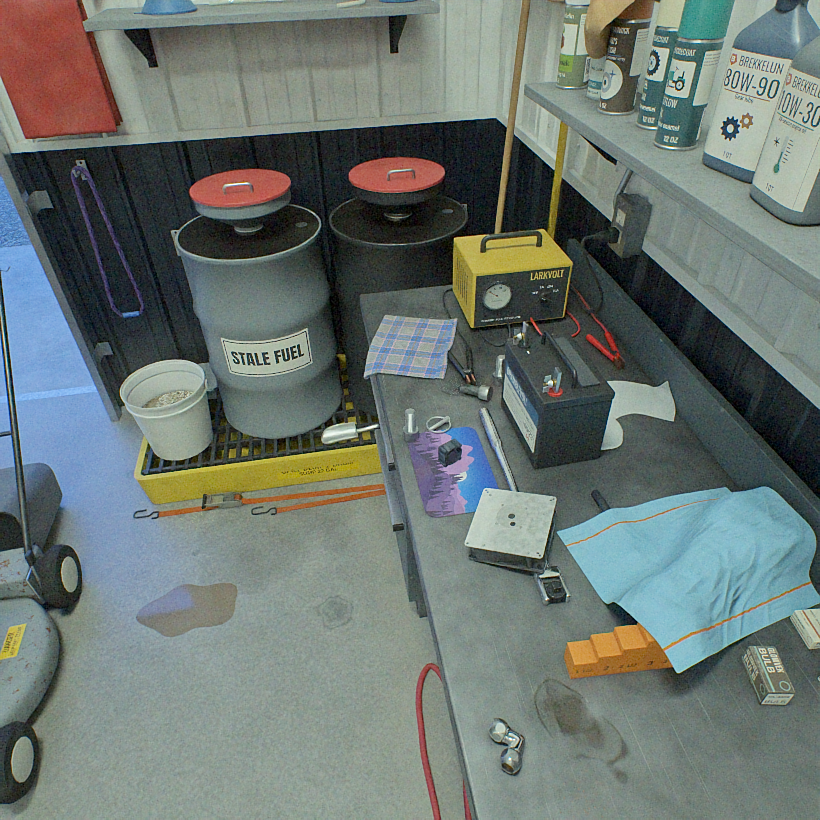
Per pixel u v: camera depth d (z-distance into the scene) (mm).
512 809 686
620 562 932
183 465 2153
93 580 1958
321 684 1674
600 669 792
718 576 825
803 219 697
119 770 1517
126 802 1461
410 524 1015
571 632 853
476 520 963
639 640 774
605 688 790
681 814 679
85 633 1812
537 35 1769
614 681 797
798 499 919
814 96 647
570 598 895
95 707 1640
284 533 2089
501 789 702
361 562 1987
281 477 2214
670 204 1220
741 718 757
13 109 1925
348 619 1827
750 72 768
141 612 1861
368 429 2234
